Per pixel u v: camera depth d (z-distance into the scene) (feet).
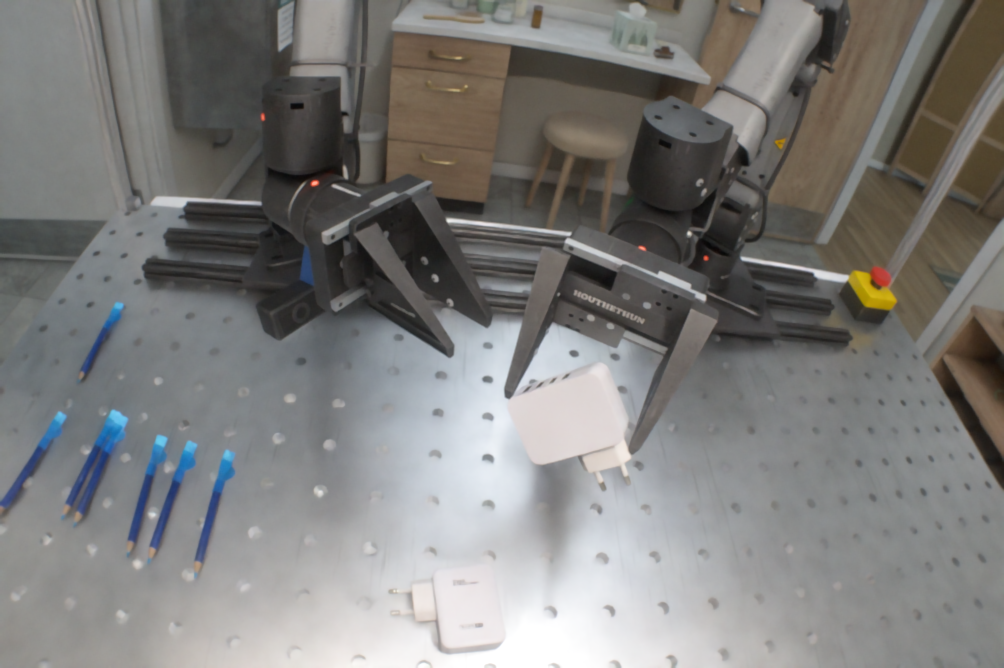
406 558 1.434
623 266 1.147
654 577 1.485
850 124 6.901
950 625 1.384
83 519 1.278
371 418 1.761
